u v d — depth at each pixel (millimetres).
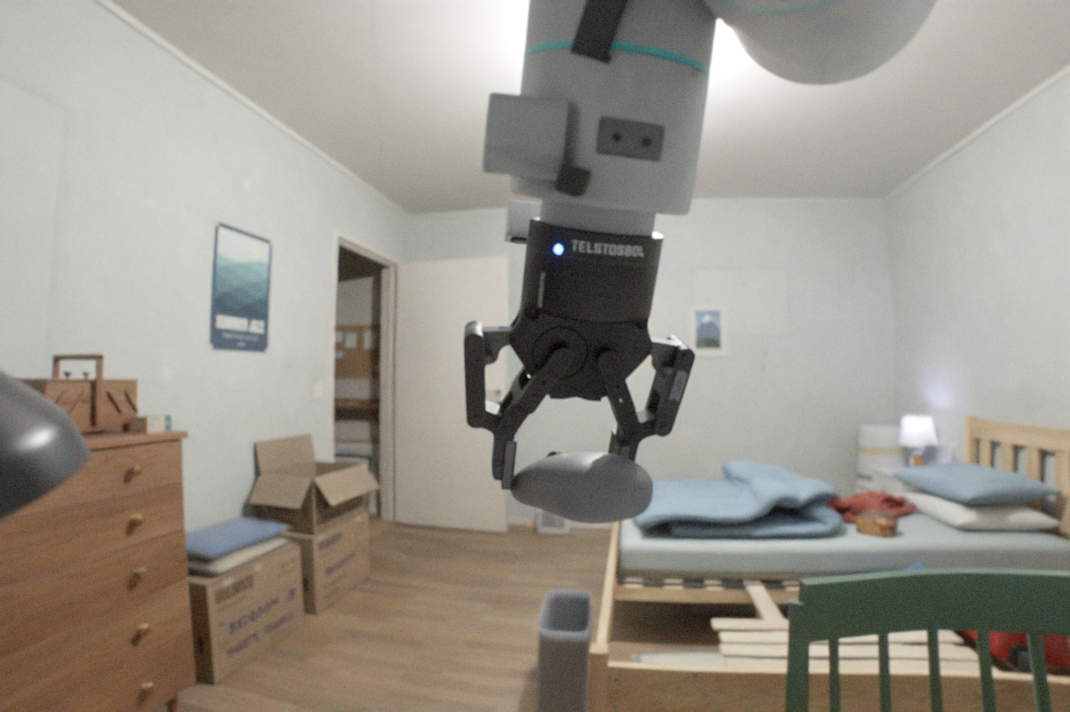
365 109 2486
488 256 4132
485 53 2044
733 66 2069
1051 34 1674
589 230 255
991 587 552
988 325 2410
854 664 1302
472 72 2188
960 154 2567
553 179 232
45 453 165
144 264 1798
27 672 988
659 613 2358
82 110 1507
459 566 3038
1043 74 1904
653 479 3804
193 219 2037
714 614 2312
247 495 2372
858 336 3534
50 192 1423
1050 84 1923
